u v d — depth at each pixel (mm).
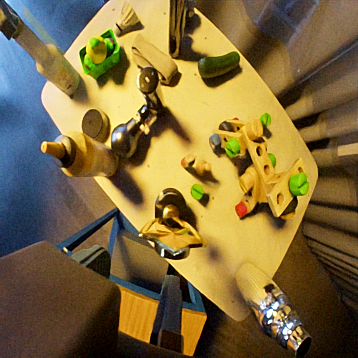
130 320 348
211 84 391
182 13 268
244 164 391
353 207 503
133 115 371
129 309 349
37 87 1036
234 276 380
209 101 389
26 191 1001
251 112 398
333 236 801
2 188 970
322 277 1217
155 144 374
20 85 1016
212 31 398
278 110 407
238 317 377
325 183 646
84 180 1057
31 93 1028
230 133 303
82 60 322
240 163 390
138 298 352
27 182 1005
